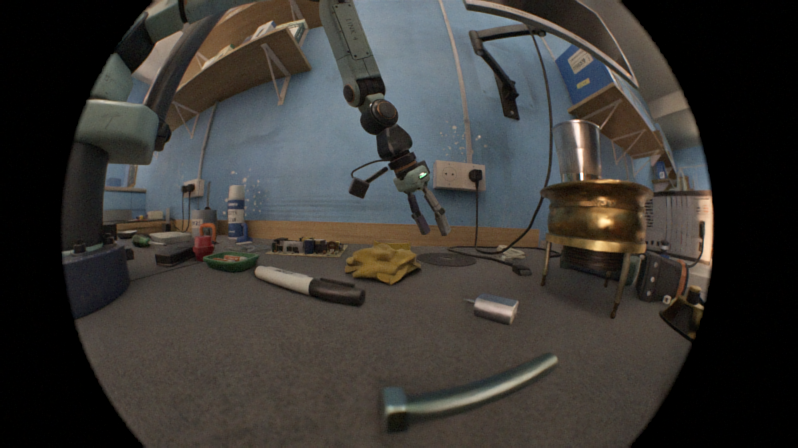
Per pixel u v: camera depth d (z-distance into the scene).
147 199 0.606
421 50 0.500
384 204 0.544
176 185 0.579
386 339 0.106
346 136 0.535
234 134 0.549
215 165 0.560
